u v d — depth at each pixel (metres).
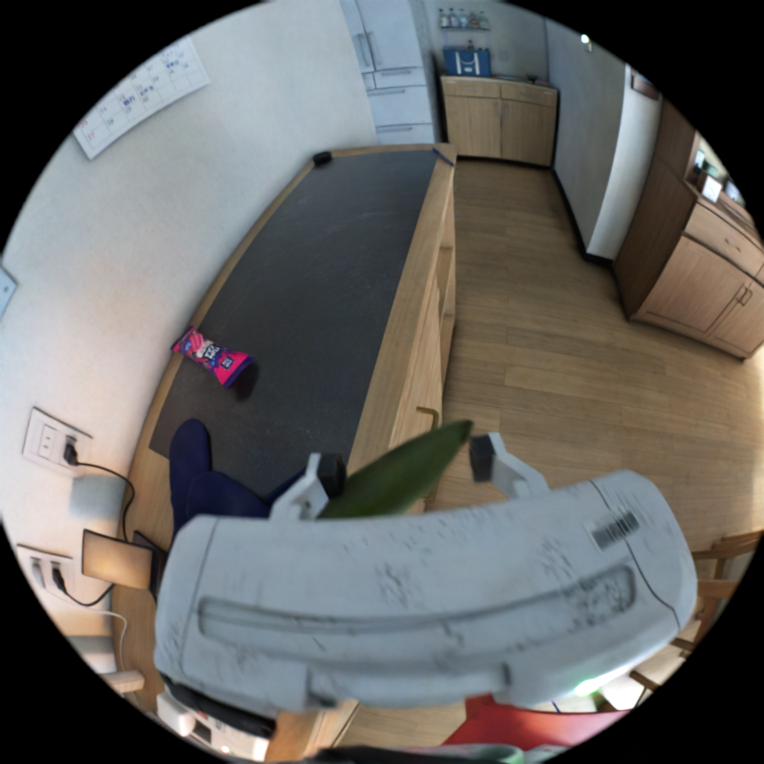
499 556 0.078
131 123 0.198
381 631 0.066
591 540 0.072
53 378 0.232
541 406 1.209
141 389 0.412
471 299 1.504
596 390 1.180
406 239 0.468
